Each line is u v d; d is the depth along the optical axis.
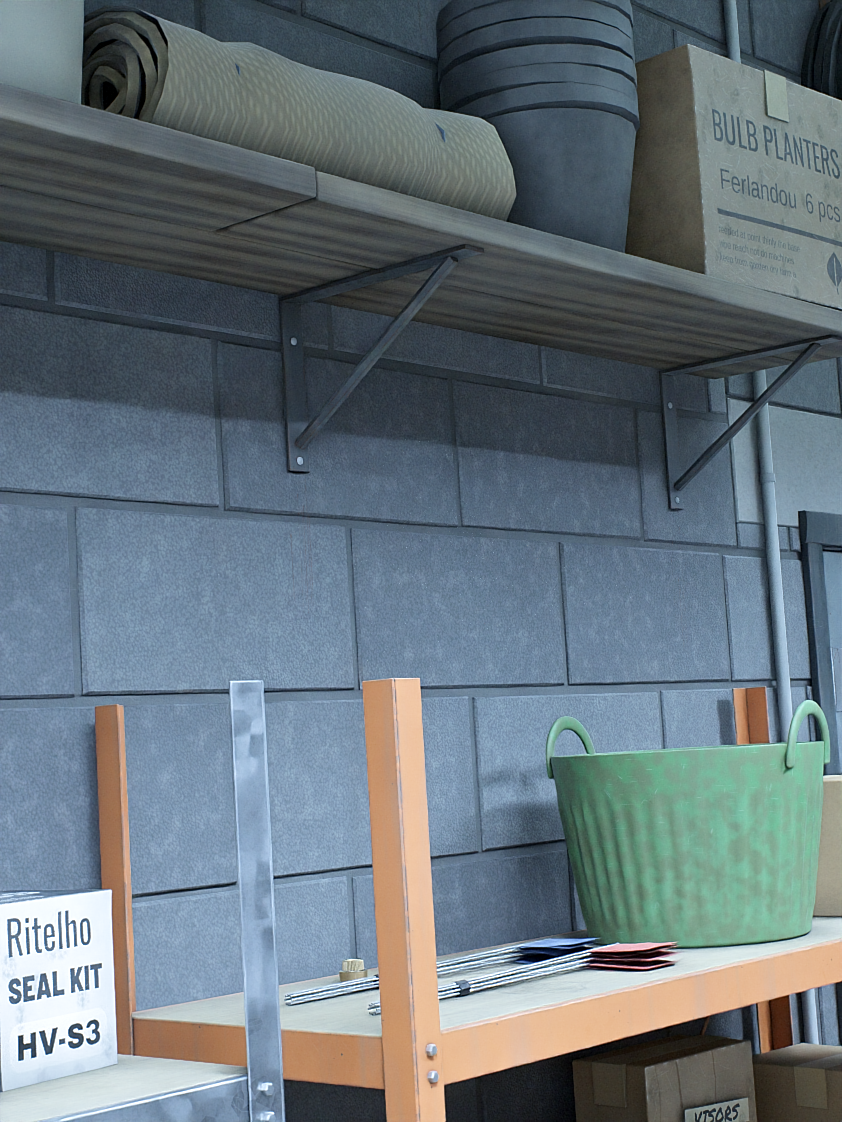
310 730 2.122
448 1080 1.609
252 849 1.467
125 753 1.891
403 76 2.375
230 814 2.017
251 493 2.094
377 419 2.265
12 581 1.841
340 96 1.914
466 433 2.387
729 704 2.769
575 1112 2.395
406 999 1.583
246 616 2.067
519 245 2.019
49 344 1.908
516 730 2.393
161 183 1.714
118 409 1.965
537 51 2.193
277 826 2.066
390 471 2.271
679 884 2.110
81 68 1.675
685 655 2.697
